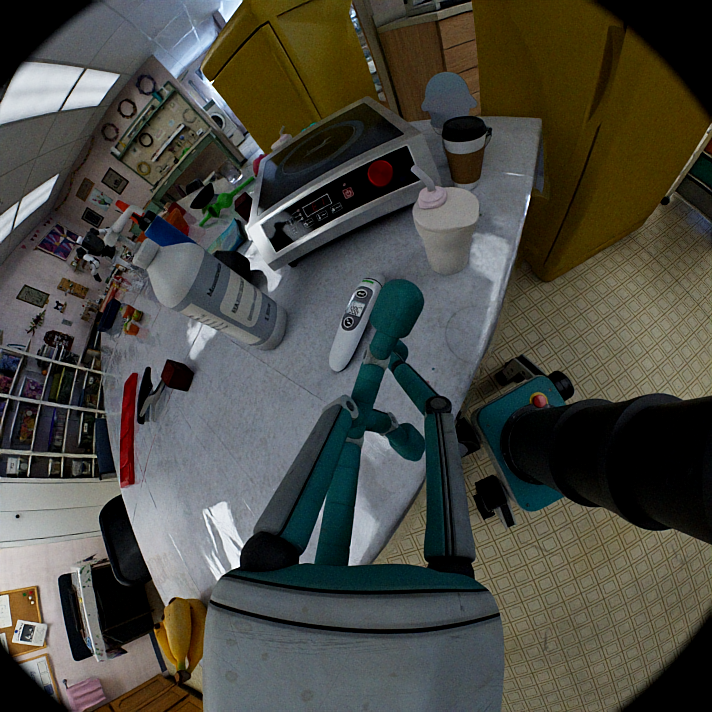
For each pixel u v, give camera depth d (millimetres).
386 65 937
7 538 664
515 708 330
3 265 1349
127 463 543
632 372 571
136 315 832
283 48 516
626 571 385
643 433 112
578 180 400
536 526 609
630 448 121
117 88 1368
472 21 463
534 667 391
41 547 950
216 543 325
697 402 74
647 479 96
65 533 1102
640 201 440
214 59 612
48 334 1826
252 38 463
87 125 1446
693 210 447
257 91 760
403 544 799
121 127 1894
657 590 289
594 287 706
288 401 335
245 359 405
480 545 676
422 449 153
